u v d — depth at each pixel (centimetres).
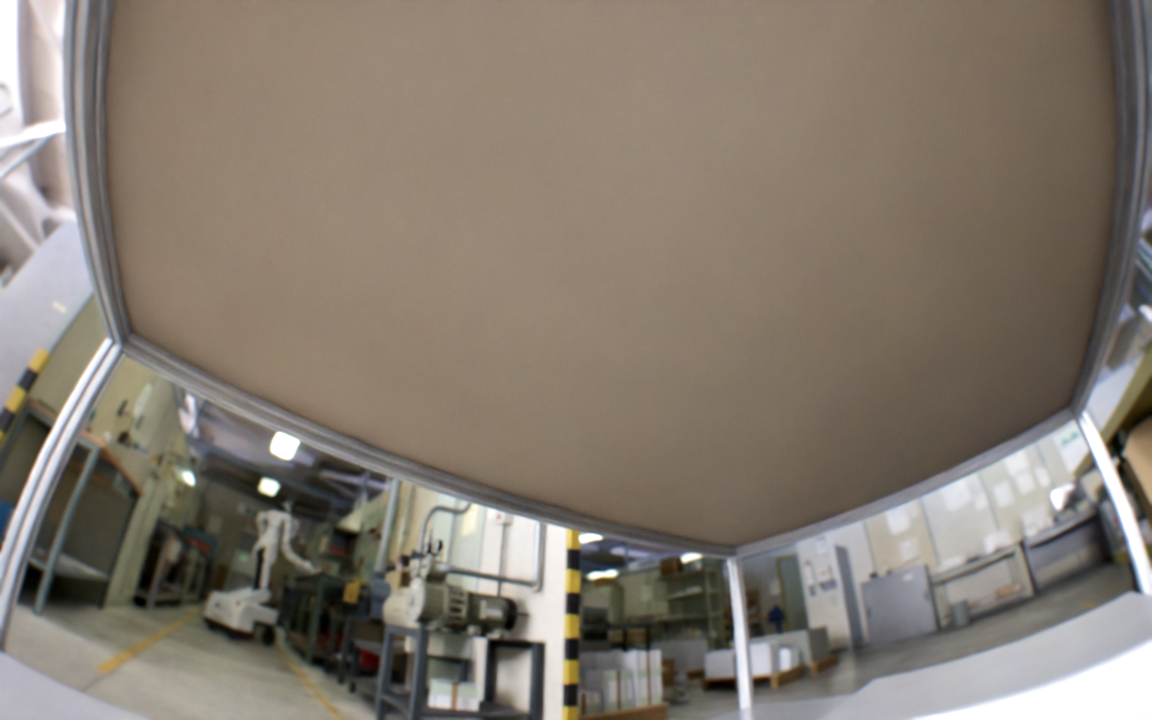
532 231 39.1
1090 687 7.3
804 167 32.6
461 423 67.6
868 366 54.6
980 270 39.2
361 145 31.6
